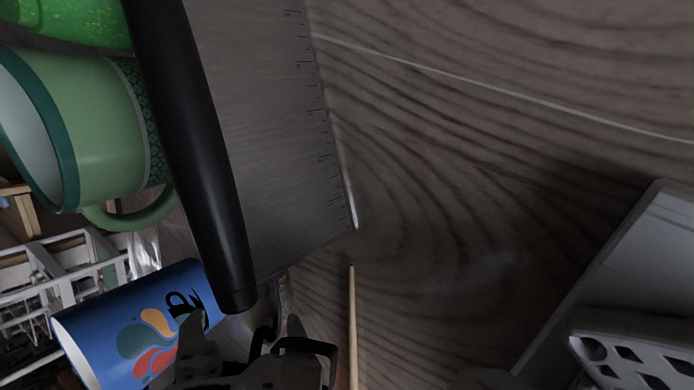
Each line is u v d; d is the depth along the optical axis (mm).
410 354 229
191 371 163
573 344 133
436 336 212
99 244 1926
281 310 262
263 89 180
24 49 199
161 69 136
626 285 132
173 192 291
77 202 210
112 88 207
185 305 319
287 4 193
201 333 211
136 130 214
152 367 296
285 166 188
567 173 148
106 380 268
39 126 246
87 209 244
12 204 1891
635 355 125
